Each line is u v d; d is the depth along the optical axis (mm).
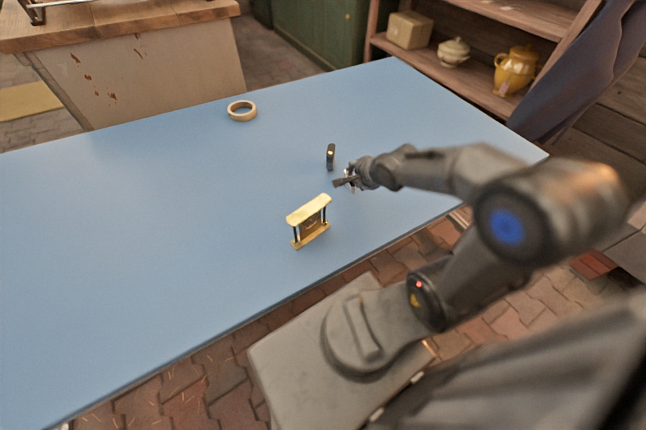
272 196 720
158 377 1036
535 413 131
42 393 443
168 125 899
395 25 1841
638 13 926
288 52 2868
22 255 593
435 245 1439
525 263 234
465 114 994
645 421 101
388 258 1383
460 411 205
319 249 625
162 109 1155
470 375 270
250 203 703
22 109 2073
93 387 450
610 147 1405
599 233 213
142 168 771
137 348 487
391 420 324
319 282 594
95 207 680
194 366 1062
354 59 2222
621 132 1344
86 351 482
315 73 2597
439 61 1761
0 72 2430
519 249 234
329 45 2370
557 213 201
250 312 533
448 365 359
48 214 663
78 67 919
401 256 1392
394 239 653
